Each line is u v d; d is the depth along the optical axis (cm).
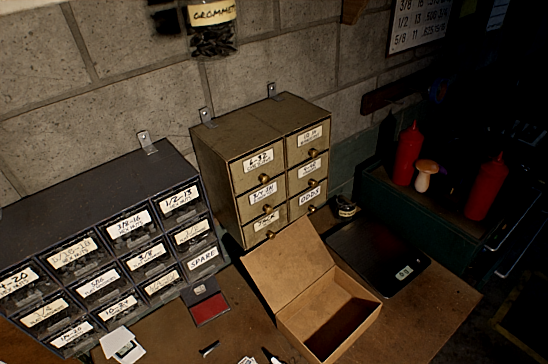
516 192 100.8
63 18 43.4
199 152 67.9
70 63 47.1
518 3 141.1
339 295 89.6
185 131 67.2
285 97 75.5
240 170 59.7
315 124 66.5
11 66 42.2
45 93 46.9
